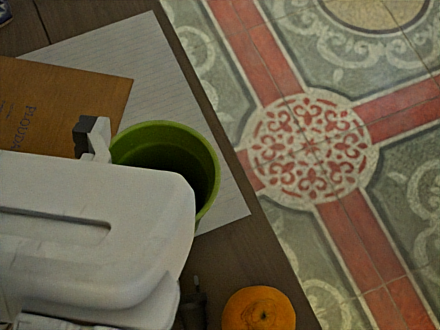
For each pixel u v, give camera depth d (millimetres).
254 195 812
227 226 796
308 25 1959
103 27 914
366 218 1713
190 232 336
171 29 912
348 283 1644
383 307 1619
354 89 1870
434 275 1650
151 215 313
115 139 717
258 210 804
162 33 909
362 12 1978
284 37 1942
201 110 861
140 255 295
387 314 1612
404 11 1980
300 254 1676
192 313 732
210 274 772
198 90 873
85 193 323
